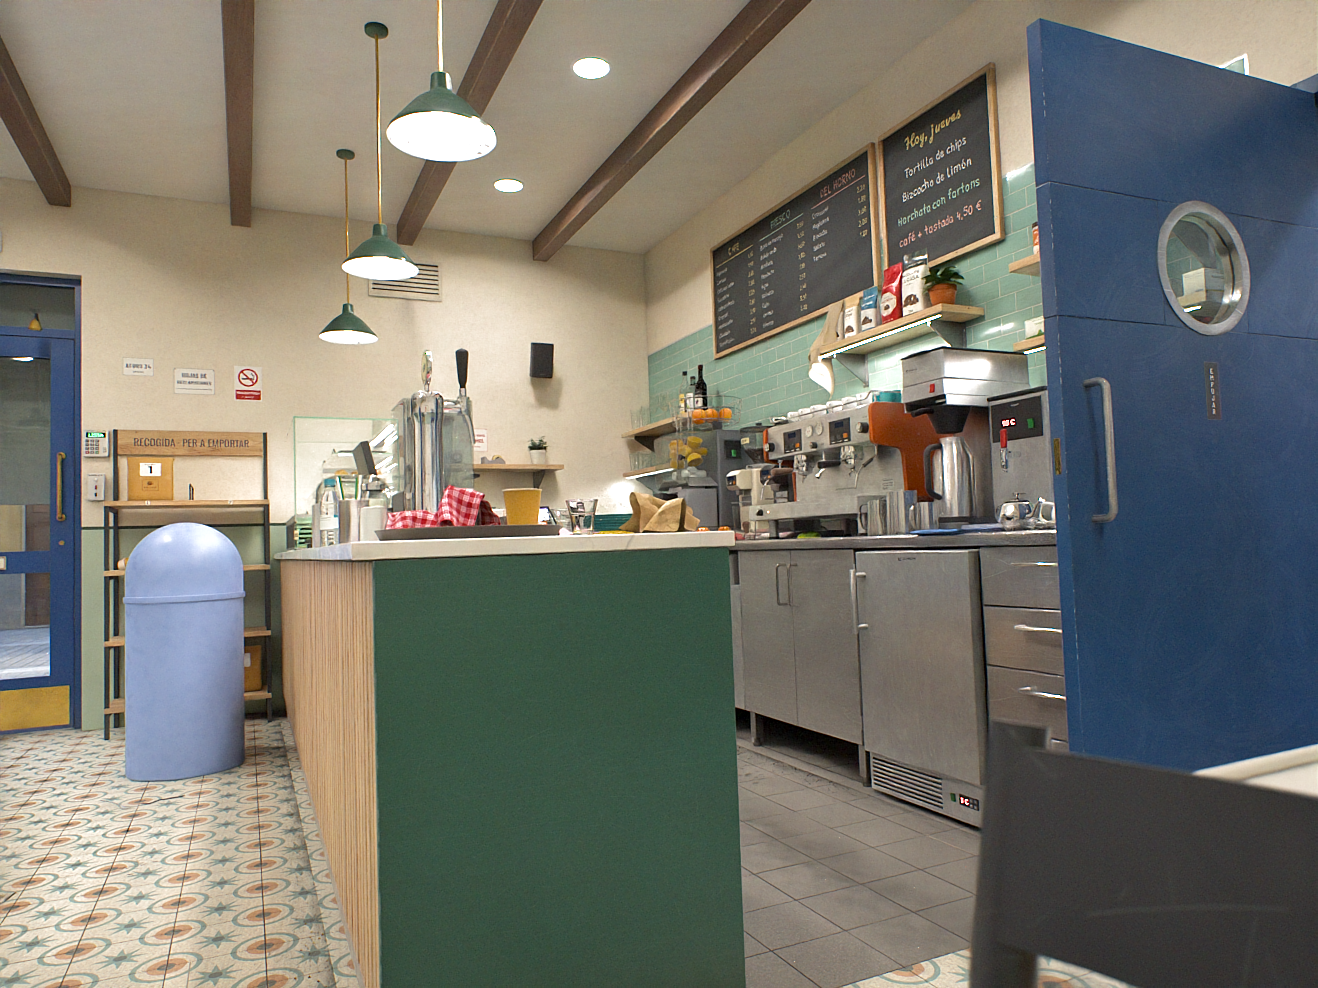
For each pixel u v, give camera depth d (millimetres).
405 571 1452
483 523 2059
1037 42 1973
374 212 5424
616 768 1588
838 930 2017
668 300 6023
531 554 1547
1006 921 343
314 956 1979
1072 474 1920
